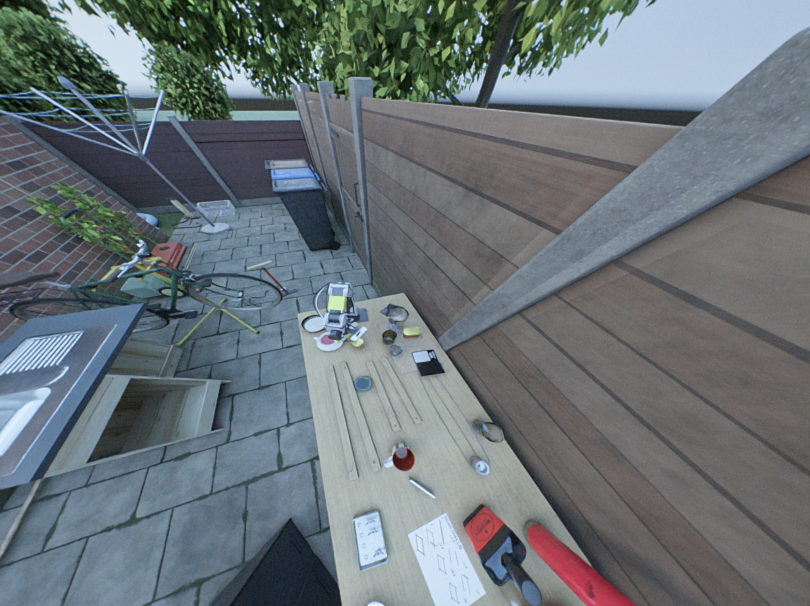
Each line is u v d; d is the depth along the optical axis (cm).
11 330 133.5
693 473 28.2
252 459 124.3
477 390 82.1
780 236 17.2
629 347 29.8
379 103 71.3
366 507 58.2
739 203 18.3
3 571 94.5
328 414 74.7
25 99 241.7
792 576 23.3
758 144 15.5
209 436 132.1
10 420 81.7
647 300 26.2
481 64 301.0
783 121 14.4
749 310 19.8
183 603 89.3
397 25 134.1
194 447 128.0
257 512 108.9
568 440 47.1
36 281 101.7
